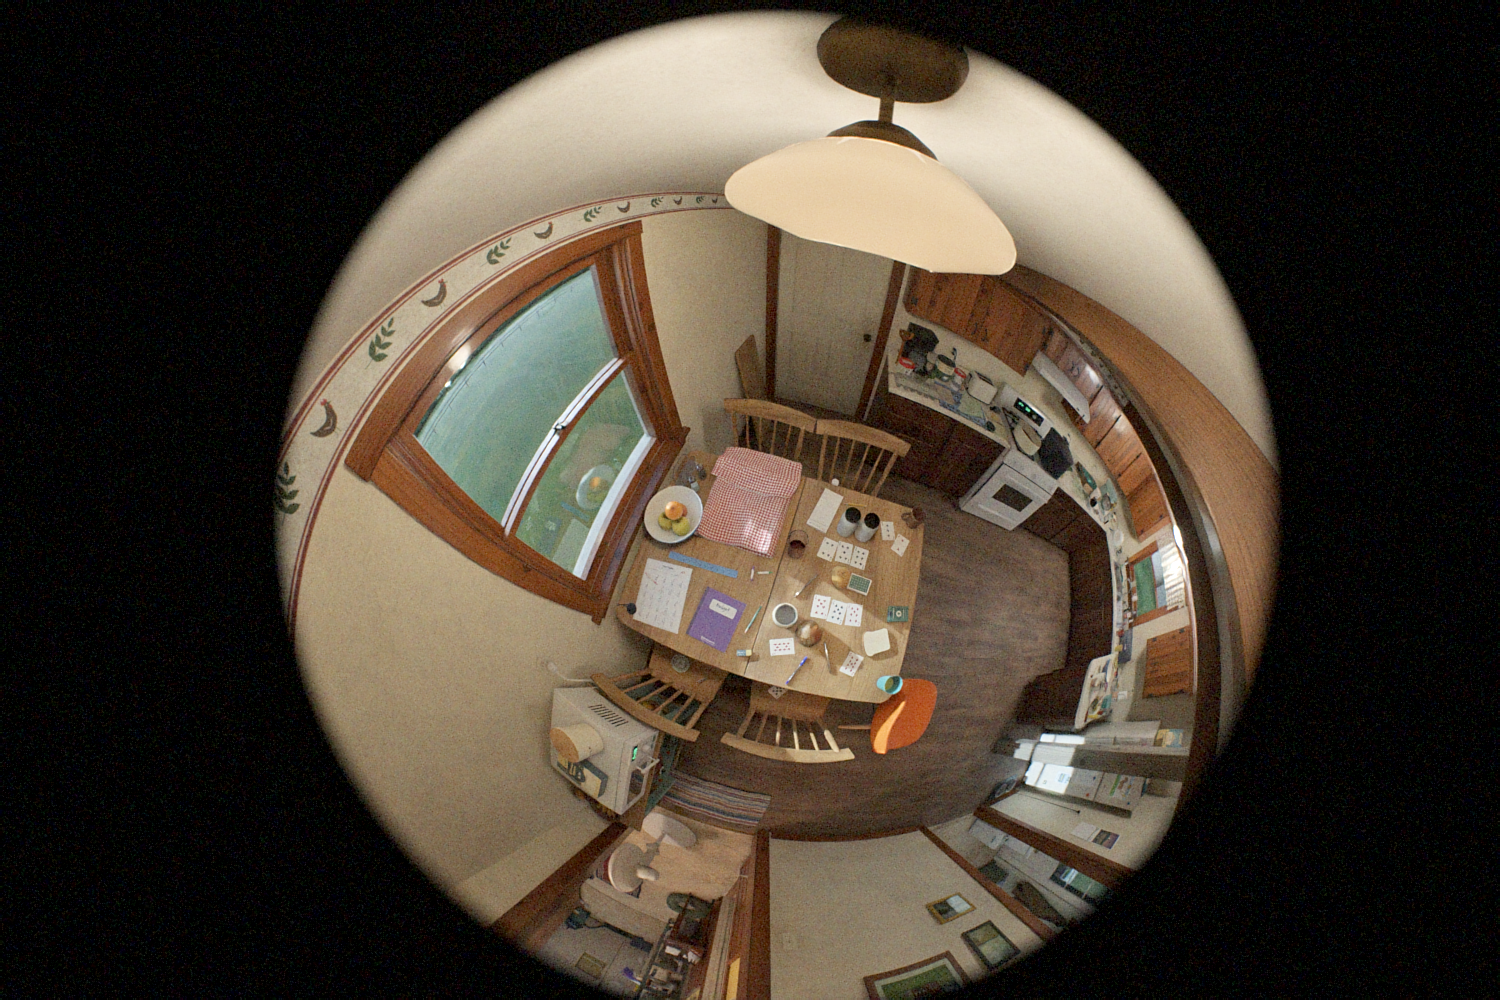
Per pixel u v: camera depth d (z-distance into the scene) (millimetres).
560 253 184
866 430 1295
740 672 952
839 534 1213
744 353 1669
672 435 1261
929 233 62
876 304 1451
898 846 497
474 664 222
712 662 964
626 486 1096
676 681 1165
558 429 638
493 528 427
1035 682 1208
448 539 198
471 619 260
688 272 748
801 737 1386
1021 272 306
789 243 1136
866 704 1491
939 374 1542
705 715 1437
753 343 1746
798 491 1300
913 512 1220
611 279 485
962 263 84
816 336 1899
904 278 1143
